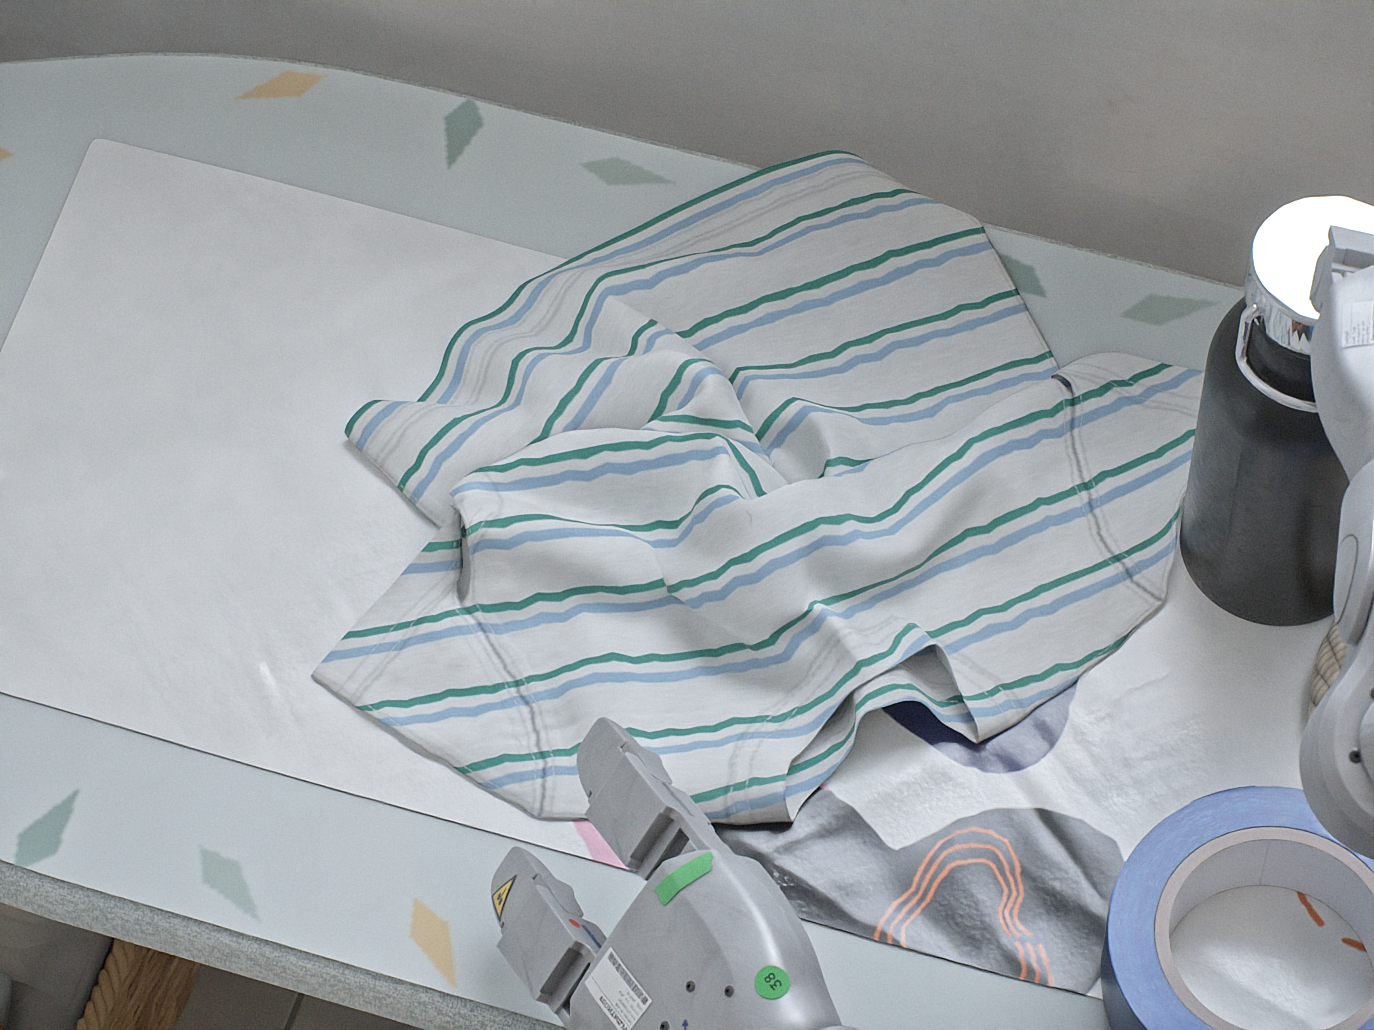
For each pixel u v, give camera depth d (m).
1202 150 1.684
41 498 1.534
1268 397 1.384
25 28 1.893
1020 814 1.450
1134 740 1.465
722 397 1.513
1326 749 1.111
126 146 1.625
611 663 1.478
